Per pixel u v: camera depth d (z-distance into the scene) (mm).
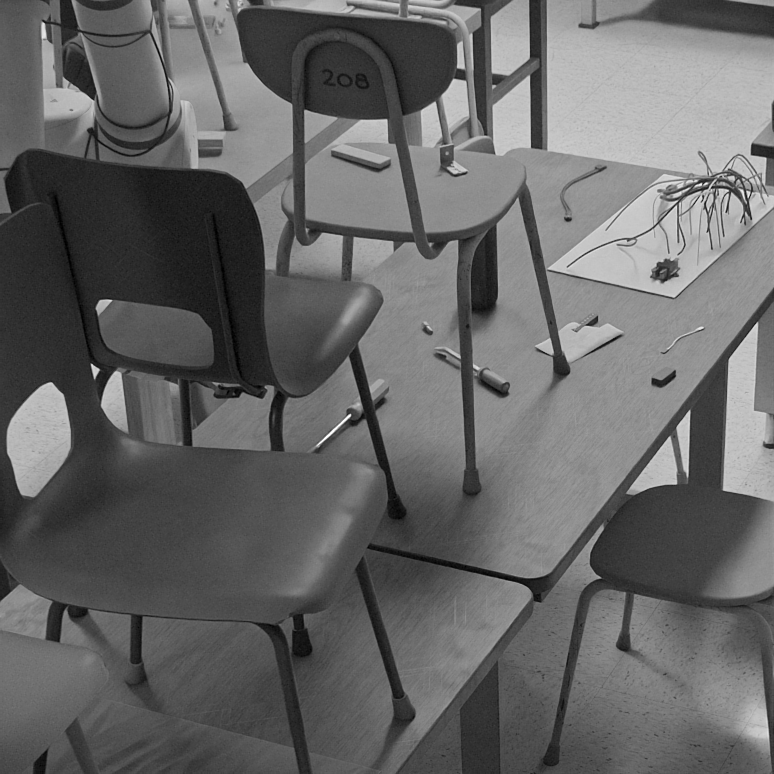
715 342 4128
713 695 4479
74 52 5066
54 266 2851
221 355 3077
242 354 3071
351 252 3981
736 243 4482
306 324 3301
